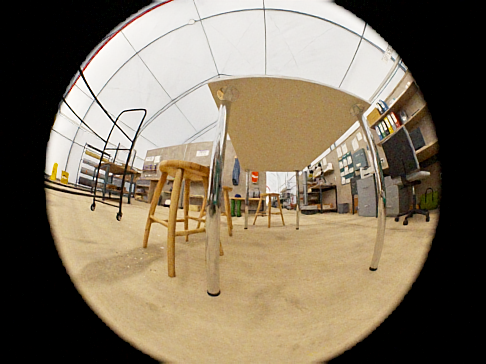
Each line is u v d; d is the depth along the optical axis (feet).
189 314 0.431
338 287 0.601
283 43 6.643
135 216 3.265
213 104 23.215
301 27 3.527
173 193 1.285
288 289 0.823
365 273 0.571
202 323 0.370
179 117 21.054
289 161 3.496
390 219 2.004
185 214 2.153
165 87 13.352
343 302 0.368
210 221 0.885
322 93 1.024
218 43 9.628
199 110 22.617
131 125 14.076
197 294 0.710
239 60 12.048
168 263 0.926
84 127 4.186
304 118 1.587
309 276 0.986
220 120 1.088
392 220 1.794
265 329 0.347
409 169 0.905
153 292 0.522
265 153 3.064
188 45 8.559
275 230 3.911
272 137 2.277
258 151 2.972
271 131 2.074
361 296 0.300
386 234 1.180
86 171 5.585
